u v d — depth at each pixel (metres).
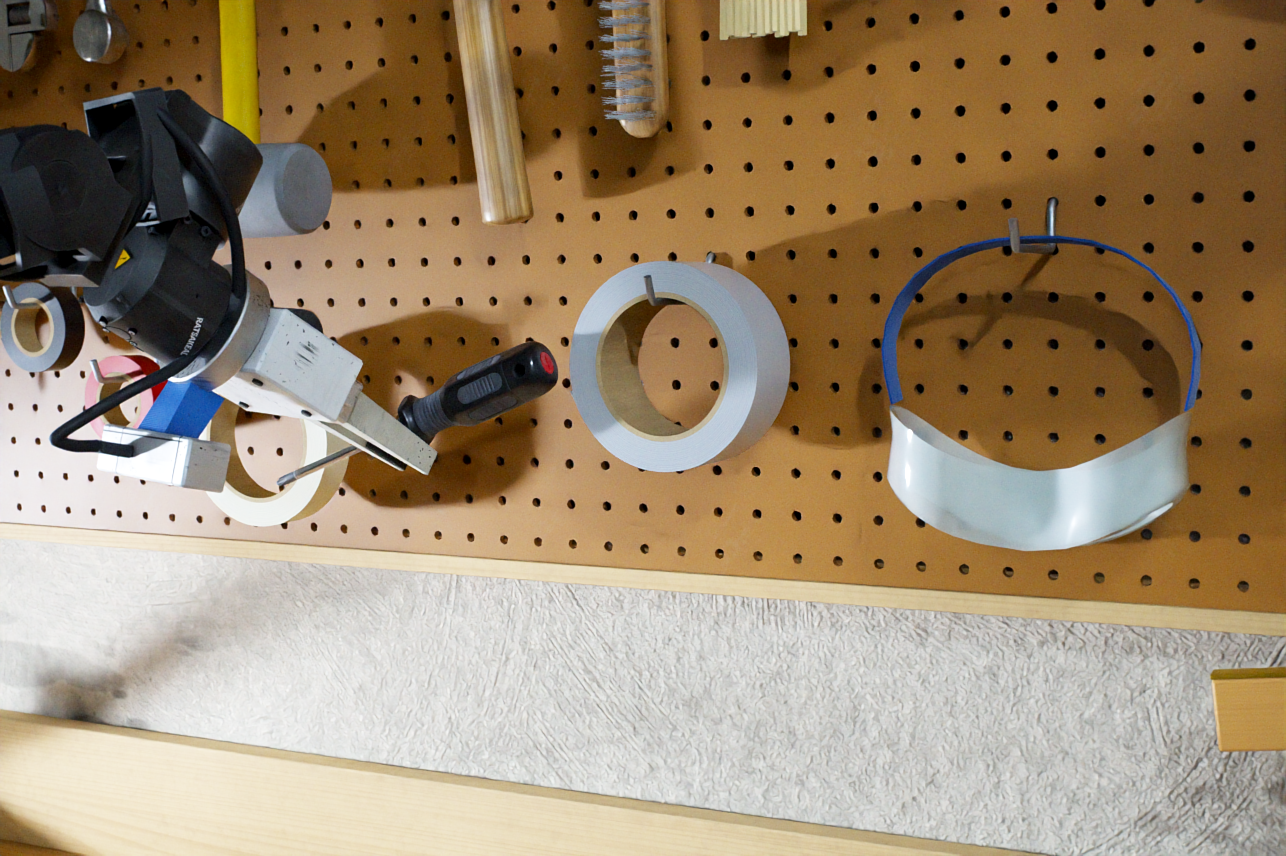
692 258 1.001
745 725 1.054
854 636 1.014
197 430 0.884
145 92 0.831
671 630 1.068
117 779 1.267
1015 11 0.898
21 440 1.263
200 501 1.193
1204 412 0.883
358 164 1.096
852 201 0.952
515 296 1.057
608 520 1.049
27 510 1.270
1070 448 0.916
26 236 0.781
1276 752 0.913
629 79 0.960
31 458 1.261
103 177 0.810
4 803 1.326
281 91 1.116
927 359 0.945
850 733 1.023
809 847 1.019
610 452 1.042
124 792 1.266
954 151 0.923
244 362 0.880
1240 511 0.881
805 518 0.991
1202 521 0.890
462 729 1.150
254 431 1.163
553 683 1.113
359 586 1.172
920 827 1.011
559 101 1.026
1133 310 0.892
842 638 1.017
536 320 1.053
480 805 1.122
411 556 1.115
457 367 1.083
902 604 0.968
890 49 0.931
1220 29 0.854
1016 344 0.922
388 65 1.076
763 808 1.056
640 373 1.026
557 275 1.042
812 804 1.041
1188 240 0.875
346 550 1.138
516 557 1.083
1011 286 0.919
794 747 1.041
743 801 1.062
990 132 0.913
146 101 0.831
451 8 1.050
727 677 1.055
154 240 0.850
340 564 1.142
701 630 1.059
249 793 1.211
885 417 0.961
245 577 1.217
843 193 0.954
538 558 1.075
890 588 0.970
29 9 1.154
